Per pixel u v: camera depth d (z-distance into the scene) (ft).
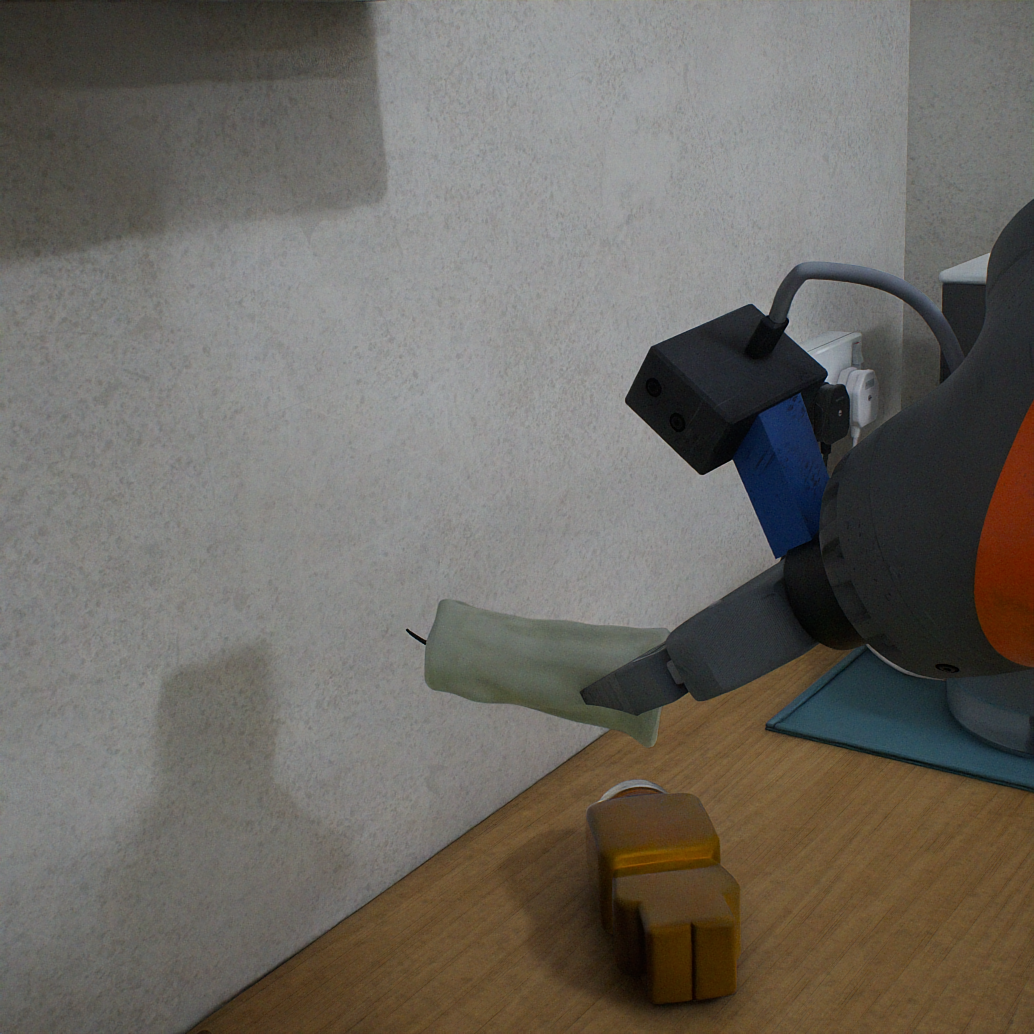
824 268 1.820
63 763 2.386
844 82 4.461
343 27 2.688
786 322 1.895
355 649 2.944
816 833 3.228
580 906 2.999
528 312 3.277
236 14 2.477
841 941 2.834
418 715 3.142
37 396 2.254
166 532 2.500
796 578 1.884
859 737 3.649
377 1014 2.692
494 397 3.215
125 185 2.337
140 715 2.507
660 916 2.618
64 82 2.220
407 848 3.172
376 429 2.909
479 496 3.218
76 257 2.279
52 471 2.294
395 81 2.821
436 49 2.906
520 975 2.784
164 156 2.392
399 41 2.815
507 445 3.278
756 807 3.353
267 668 2.745
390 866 3.131
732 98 3.908
